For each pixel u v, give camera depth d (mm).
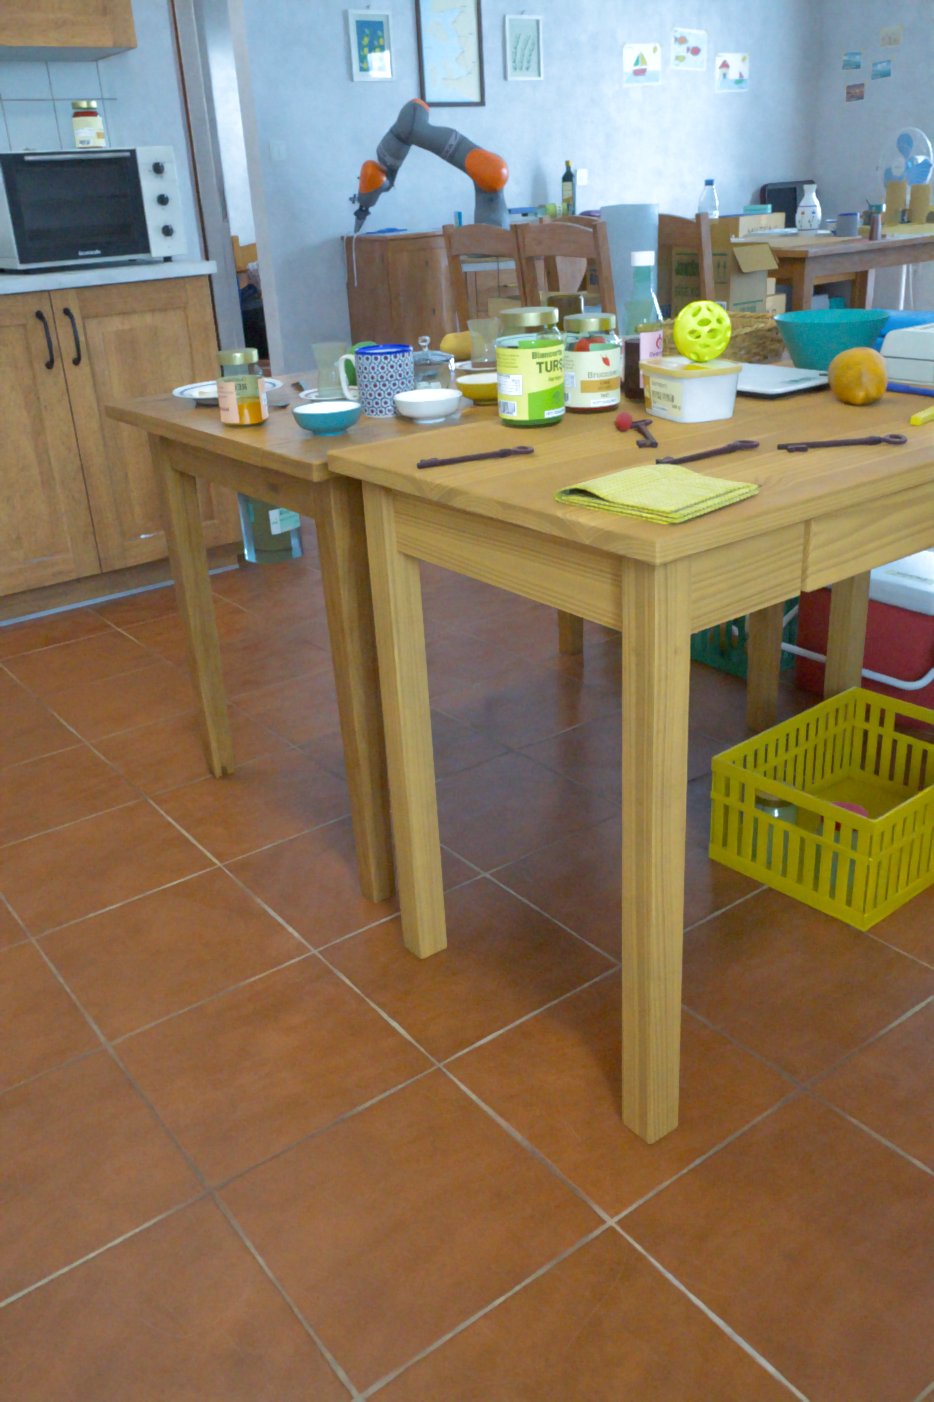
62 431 3159
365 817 1833
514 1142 1414
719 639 2687
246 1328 1203
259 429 1762
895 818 1716
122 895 1968
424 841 1686
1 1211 1361
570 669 2759
